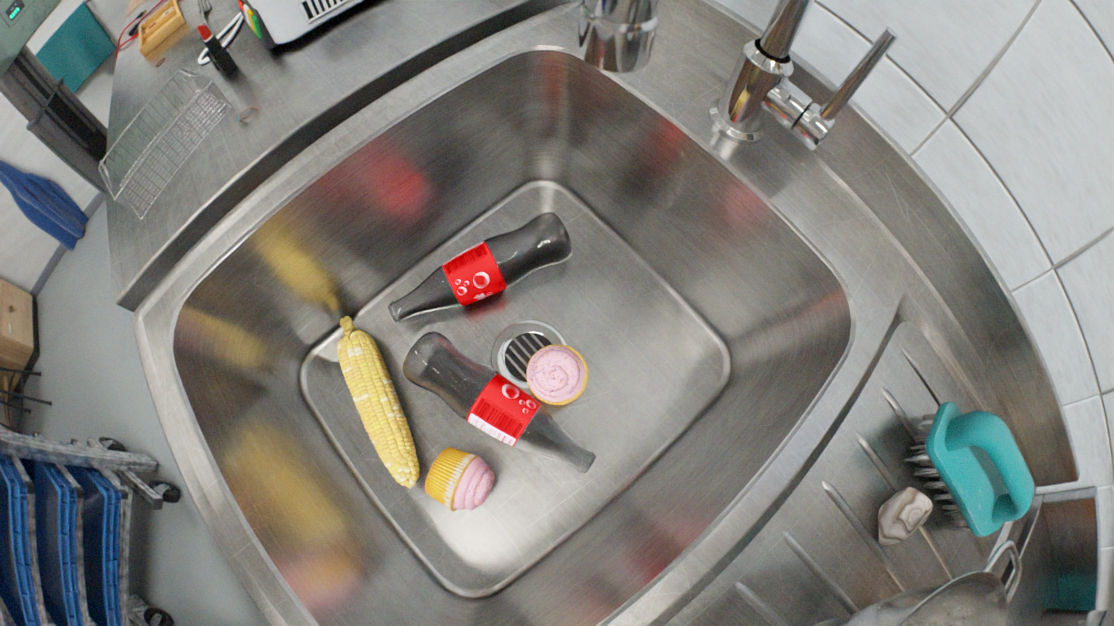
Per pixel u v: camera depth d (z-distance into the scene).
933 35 0.147
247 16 0.341
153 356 0.246
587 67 0.344
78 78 0.875
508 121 0.412
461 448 0.417
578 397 0.435
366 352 0.413
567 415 0.428
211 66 0.373
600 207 0.491
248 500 0.228
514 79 0.369
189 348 0.273
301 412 0.402
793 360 0.317
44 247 1.193
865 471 0.217
